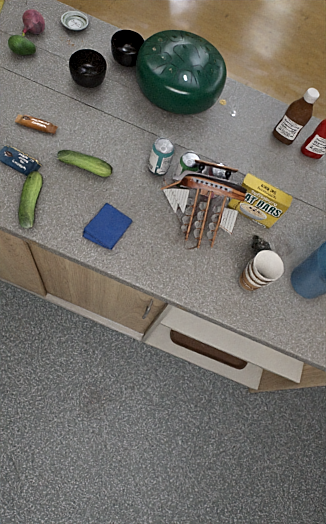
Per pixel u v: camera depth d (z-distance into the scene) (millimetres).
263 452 1739
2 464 1517
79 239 991
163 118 1210
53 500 1505
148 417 1699
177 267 1017
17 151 1042
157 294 977
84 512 1510
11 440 1556
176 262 1022
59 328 1771
